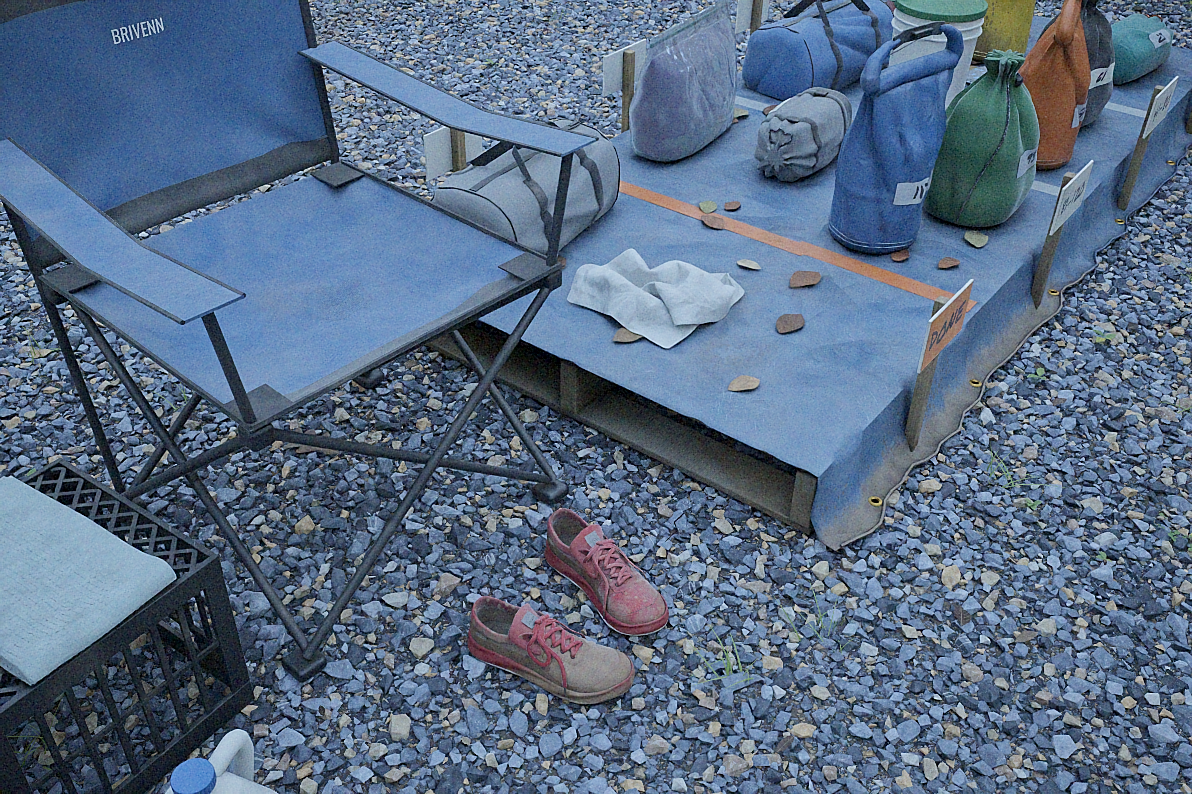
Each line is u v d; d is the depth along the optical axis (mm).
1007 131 2289
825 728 1547
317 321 1612
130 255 1335
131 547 1382
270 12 1793
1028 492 1967
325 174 1893
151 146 1716
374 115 3257
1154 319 2428
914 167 2198
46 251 1620
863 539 1861
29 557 1369
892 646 1667
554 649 1569
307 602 1722
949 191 2385
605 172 2356
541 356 2274
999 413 2146
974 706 1585
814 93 2624
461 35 3835
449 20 3924
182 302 1219
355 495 1915
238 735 1244
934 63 2185
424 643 1656
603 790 1465
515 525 1875
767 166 2577
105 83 1644
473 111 1706
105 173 1672
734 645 1651
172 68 1716
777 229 2405
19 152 1508
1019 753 1528
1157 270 2600
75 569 1353
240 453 2008
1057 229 2282
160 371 2212
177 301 1221
